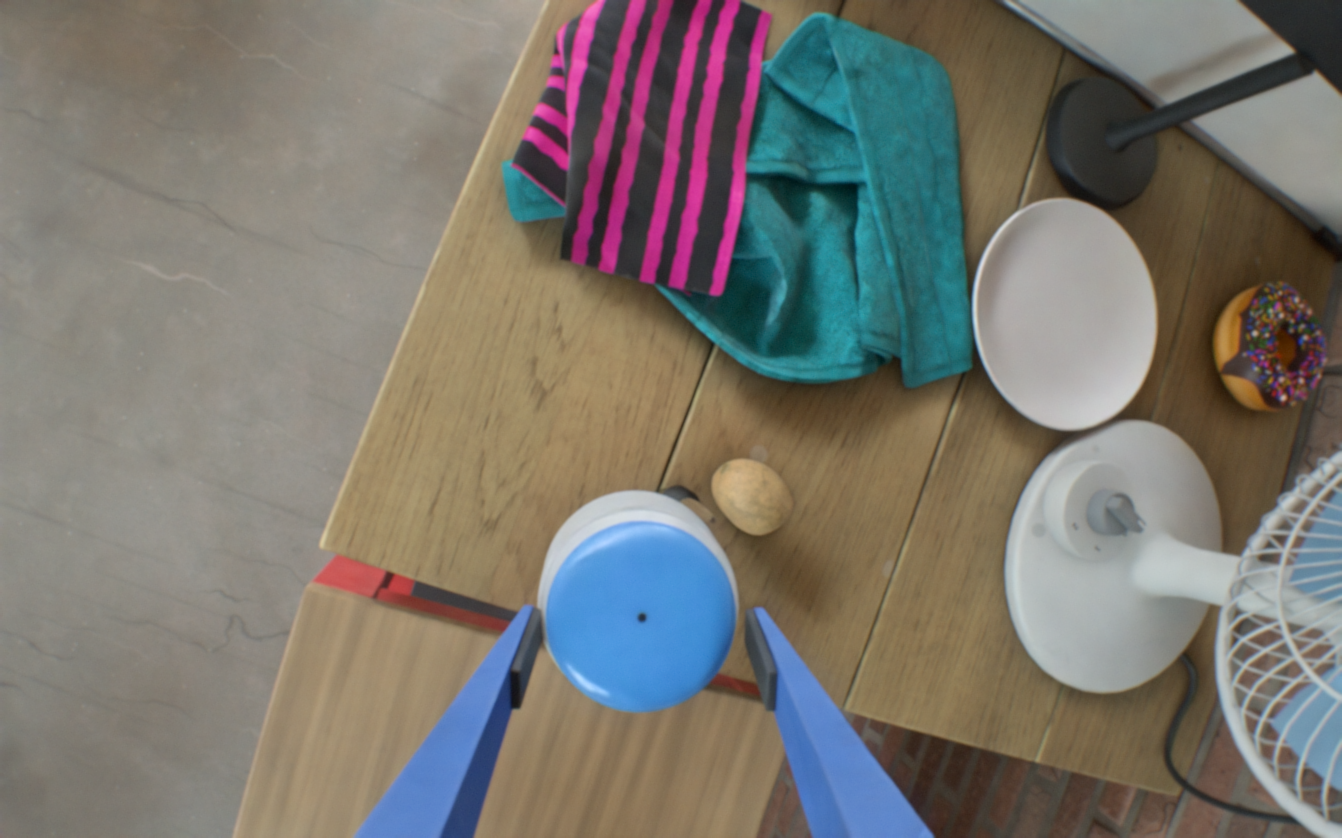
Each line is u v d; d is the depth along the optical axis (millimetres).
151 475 1052
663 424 459
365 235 1119
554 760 463
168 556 1061
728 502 433
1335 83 376
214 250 1066
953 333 492
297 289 1097
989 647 523
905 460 501
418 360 423
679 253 431
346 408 1120
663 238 427
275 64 1077
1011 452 522
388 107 1121
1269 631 582
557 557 173
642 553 147
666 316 458
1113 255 527
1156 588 494
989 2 510
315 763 428
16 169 987
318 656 427
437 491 427
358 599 435
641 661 144
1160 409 557
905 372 486
